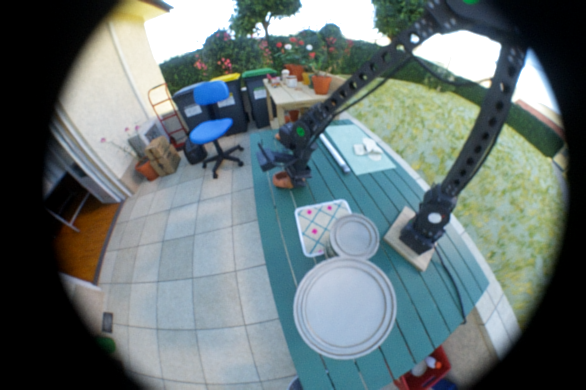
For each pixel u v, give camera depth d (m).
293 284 0.332
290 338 0.242
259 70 1.794
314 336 0.155
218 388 0.364
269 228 0.438
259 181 0.568
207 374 0.416
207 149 2.006
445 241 0.376
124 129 1.242
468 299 0.236
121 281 0.679
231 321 0.700
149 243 0.994
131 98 1.312
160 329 0.541
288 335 0.247
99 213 1.123
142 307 0.604
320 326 0.169
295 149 0.451
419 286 0.300
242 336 0.642
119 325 0.419
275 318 0.742
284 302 0.301
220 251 1.035
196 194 1.423
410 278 0.319
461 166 0.193
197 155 1.711
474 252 0.431
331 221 0.450
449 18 0.075
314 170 0.607
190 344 0.534
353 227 0.310
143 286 0.721
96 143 0.788
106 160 0.946
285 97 0.906
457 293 0.259
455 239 0.374
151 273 0.814
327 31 3.264
